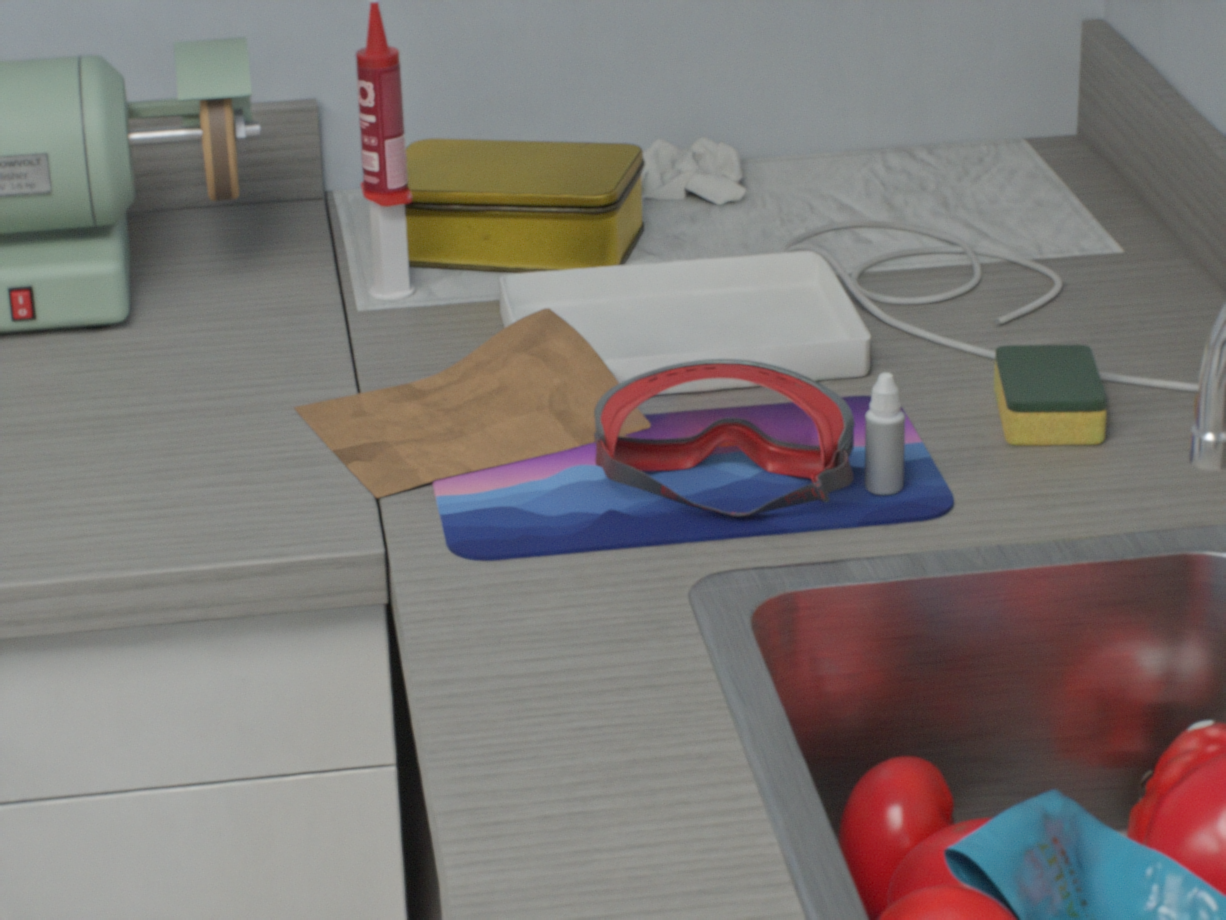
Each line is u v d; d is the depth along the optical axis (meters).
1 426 1.965
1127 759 1.801
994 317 2.090
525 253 2.180
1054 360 1.938
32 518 1.837
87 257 2.091
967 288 2.130
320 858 1.897
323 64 2.322
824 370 1.991
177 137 2.114
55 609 1.768
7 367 2.055
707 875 1.453
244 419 1.964
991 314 2.095
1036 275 2.160
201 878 1.890
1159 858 1.623
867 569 1.741
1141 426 1.917
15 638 1.797
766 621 1.716
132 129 2.301
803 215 2.283
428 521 1.818
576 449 1.899
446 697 1.620
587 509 1.819
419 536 1.800
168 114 2.172
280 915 1.911
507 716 1.599
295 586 1.785
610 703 1.609
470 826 1.500
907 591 1.734
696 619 1.692
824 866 1.455
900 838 1.663
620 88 2.367
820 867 1.454
